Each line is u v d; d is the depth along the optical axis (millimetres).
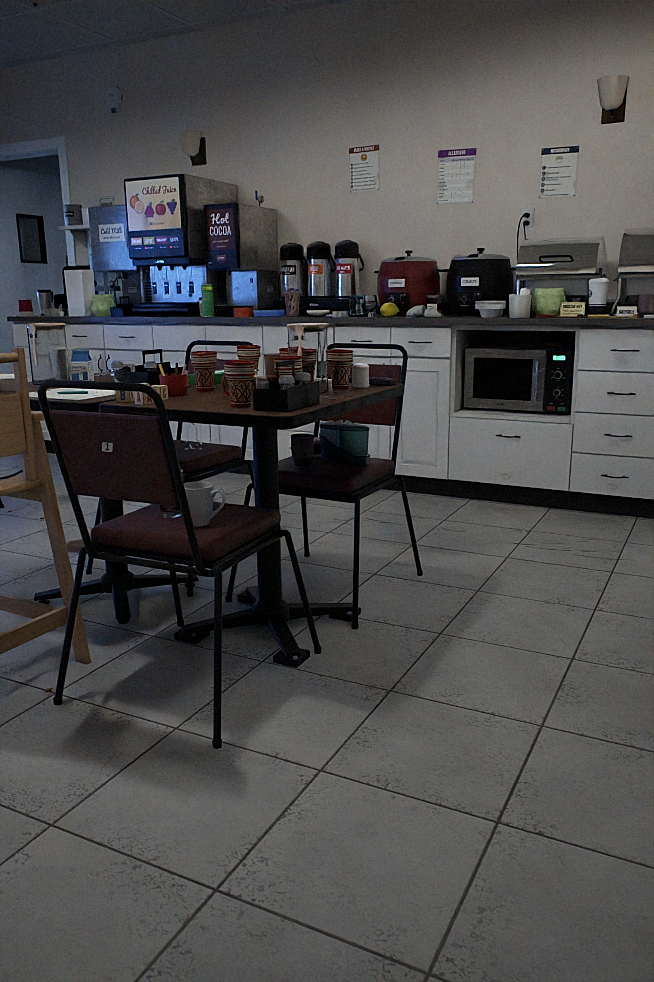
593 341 3496
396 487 4184
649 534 3390
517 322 3599
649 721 1917
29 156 5716
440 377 3857
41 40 4914
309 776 1714
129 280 5158
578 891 1377
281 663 2232
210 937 1288
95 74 5166
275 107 4644
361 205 4539
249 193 4849
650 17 3690
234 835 1530
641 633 2411
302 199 4698
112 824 1566
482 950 1256
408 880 1407
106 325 4742
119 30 4746
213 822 1569
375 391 2317
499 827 1544
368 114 4401
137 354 4684
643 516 3639
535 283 3816
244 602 2690
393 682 2125
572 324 3492
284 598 2722
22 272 6379
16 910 1349
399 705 2006
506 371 3817
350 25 4336
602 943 1266
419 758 1776
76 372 2615
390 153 4394
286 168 4700
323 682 2129
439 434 3926
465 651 2303
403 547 3254
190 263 4492
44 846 1506
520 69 3994
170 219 4435
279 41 4542
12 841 1521
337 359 2335
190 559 1882
